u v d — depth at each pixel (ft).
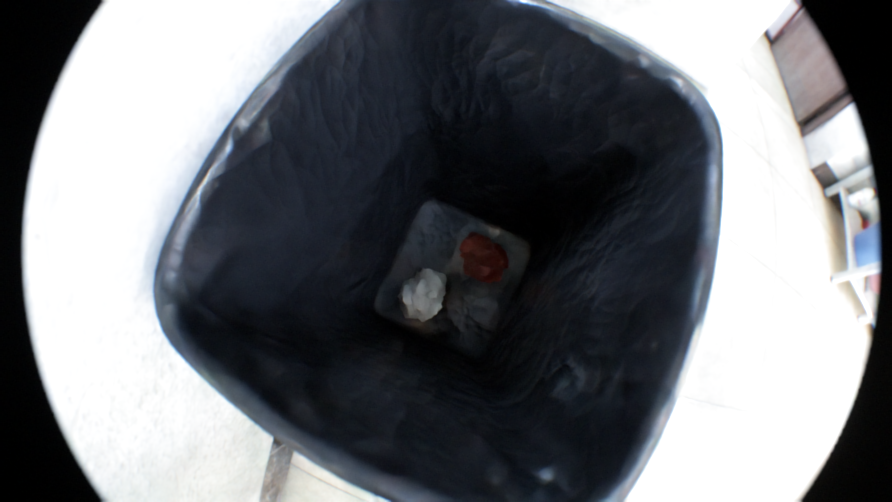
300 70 0.625
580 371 0.786
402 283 1.984
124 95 0.286
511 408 1.041
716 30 1.845
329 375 0.730
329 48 0.670
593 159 1.079
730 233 2.287
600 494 0.411
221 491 0.912
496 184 1.621
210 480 0.827
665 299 0.569
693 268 0.511
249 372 0.510
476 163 1.517
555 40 0.692
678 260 0.574
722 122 2.590
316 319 1.151
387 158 1.344
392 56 0.939
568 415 0.716
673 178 0.706
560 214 1.560
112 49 0.200
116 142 0.314
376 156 1.239
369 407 0.666
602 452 0.503
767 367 1.977
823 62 1.537
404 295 1.887
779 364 1.974
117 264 0.397
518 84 0.919
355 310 1.654
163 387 0.587
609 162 1.040
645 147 0.852
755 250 2.254
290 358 0.694
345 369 0.829
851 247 1.722
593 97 0.815
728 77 2.816
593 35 0.615
